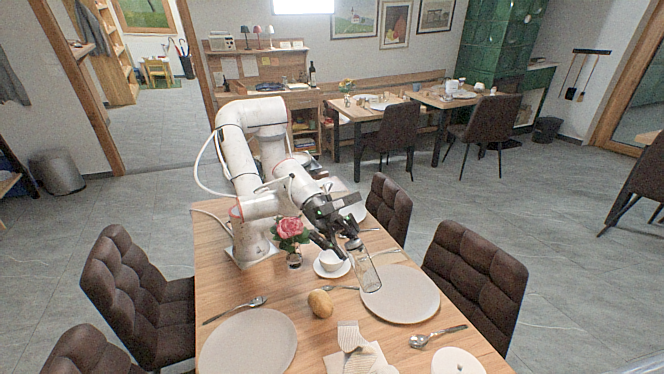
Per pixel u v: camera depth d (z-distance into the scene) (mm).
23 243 2751
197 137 4771
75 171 3385
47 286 2346
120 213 3078
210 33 3301
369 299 1175
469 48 4251
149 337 1345
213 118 3749
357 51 3989
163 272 2402
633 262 2461
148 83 7501
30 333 2045
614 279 2318
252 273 1316
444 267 1424
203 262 1380
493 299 1242
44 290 2317
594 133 4184
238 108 1124
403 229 1571
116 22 7493
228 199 1817
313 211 823
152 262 2497
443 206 3087
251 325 1101
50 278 2408
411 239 2662
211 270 1338
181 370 1789
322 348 1034
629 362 1839
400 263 1350
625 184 2651
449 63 4513
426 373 971
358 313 1141
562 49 4236
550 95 4441
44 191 3448
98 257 1236
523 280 1148
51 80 3192
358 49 3982
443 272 1437
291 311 1153
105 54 5772
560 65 4281
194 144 4537
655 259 2492
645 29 3661
